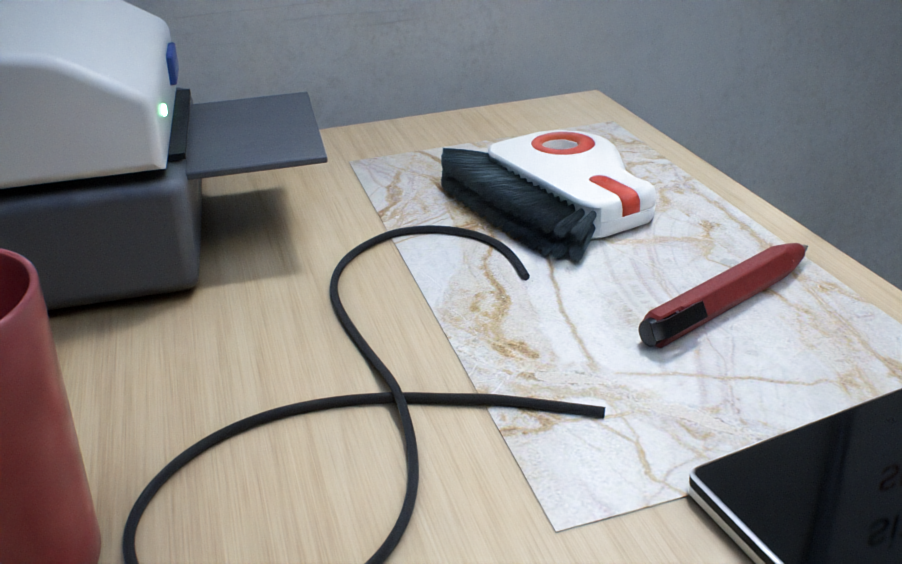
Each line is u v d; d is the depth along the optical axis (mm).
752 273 459
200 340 453
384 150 674
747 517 320
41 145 438
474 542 328
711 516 332
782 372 410
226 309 479
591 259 511
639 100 859
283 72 748
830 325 442
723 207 563
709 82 875
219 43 724
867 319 446
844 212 988
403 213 574
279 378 422
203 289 499
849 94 931
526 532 331
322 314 471
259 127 545
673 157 640
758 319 449
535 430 380
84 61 440
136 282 475
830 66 911
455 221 560
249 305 482
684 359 422
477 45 790
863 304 458
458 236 542
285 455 374
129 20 543
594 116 722
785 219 548
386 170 637
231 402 407
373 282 499
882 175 985
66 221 455
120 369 434
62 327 469
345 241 544
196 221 512
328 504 348
